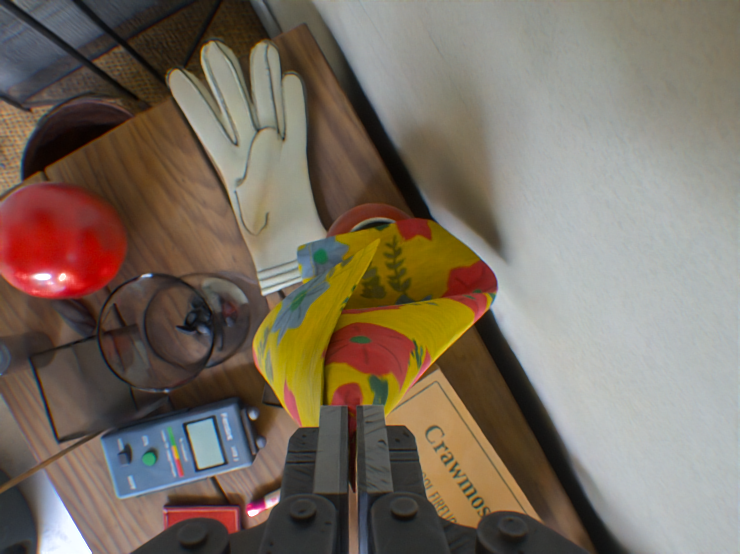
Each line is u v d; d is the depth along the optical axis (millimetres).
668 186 164
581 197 225
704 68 126
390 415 527
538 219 288
